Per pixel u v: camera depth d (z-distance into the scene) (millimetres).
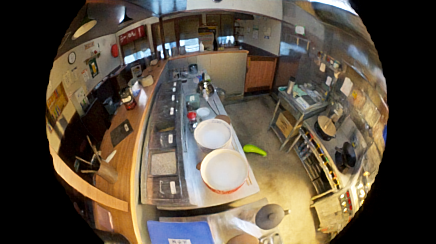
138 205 281
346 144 569
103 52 1732
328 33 669
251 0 1151
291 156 1397
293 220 656
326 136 775
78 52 644
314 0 257
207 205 450
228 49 1863
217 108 1003
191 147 731
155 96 945
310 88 1251
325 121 869
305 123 1036
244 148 1503
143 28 2429
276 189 1072
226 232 322
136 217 216
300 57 1443
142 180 388
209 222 372
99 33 1090
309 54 1223
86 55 1000
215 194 499
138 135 499
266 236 264
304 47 1265
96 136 1459
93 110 1369
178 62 1680
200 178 572
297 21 1118
